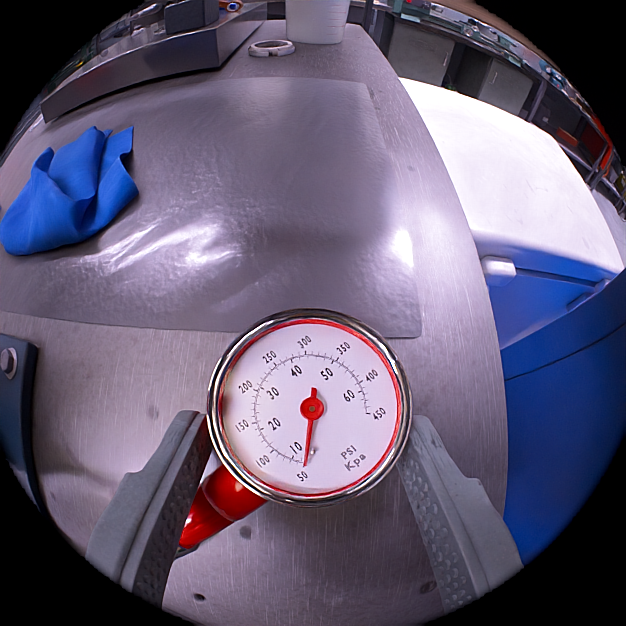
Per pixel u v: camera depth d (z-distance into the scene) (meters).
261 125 0.181
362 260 0.135
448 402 0.110
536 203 0.324
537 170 0.369
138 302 0.120
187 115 0.189
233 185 0.153
